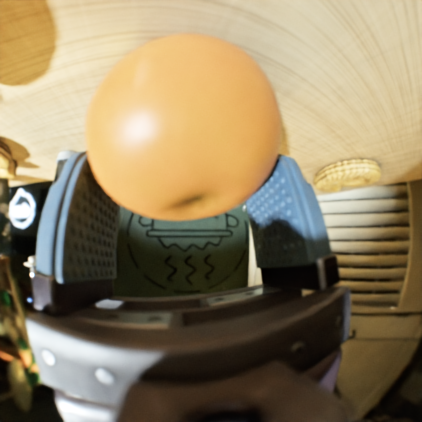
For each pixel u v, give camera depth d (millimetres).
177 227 854
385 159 78
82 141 80
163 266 816
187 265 862
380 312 161
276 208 55
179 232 856
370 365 113
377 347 125
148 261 790
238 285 962
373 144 68
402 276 142
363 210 242
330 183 142
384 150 67
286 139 98
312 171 156
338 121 62
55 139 61
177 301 57
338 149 95
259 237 69
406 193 148
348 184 144
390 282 163
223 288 927
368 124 51
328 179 136
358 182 132
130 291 741
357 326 197
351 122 58
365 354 143
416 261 112
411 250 129
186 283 854
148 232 799
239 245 974
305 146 104
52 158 84
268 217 62
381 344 120
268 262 61
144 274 771
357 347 172
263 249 66
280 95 56
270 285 64
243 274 977
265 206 63
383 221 201
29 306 862
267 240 62
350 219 263
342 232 276
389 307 145
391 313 136
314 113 63
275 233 57
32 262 61
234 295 58
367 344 153
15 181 84
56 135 57
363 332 178
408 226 143
